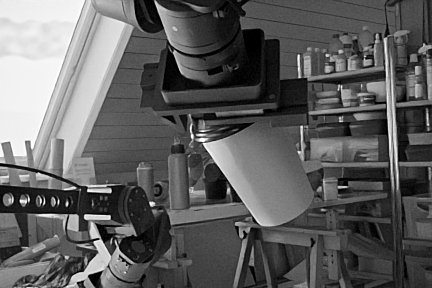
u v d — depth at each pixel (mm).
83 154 4054
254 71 508
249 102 490
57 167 3774
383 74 3584
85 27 3687
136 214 921
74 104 3960
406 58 3413
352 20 4558
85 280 971
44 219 2588
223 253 4597
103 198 874
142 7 451
